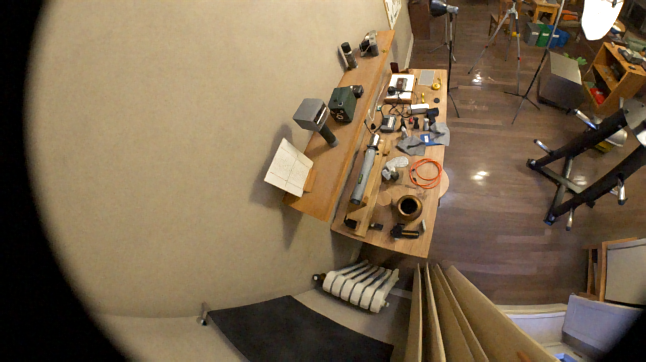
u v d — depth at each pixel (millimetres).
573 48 2006
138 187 204
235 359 153
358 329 501
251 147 516
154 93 247
